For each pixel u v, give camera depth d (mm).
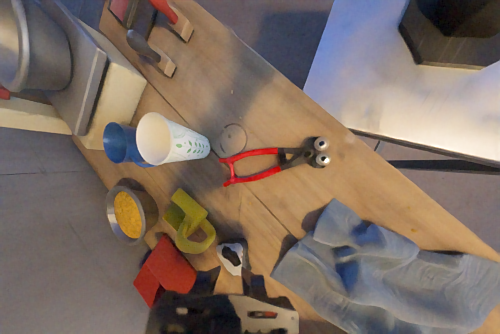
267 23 1019
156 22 301
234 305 130
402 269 205
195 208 298
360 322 222
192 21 271
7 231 284
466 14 196
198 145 252
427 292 196
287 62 1007
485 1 178
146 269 360
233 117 268
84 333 262
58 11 256
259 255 289
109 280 330
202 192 320
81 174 451
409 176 858
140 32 316
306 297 253
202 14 262
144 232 324
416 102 252
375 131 277
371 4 255
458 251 183
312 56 949
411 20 234
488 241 778
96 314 285
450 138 243
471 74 225
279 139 243
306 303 267
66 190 395
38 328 237
